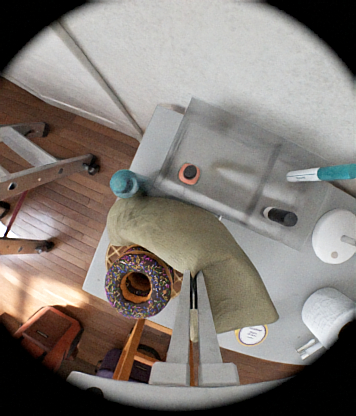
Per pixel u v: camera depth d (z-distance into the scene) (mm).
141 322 936
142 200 317
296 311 394
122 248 363
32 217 1183
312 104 205
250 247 390
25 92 1140
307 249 386
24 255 1202
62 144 1149
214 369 65
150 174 389
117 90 441
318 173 216
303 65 157
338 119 204
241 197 385
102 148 1142
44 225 1183
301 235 385
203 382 60
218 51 192
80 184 1159
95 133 1138
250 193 384
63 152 1152
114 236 328
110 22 202
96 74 369
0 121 1158
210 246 176
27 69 531
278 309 395
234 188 385
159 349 1202
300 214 383
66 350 944
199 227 212
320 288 389
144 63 277
